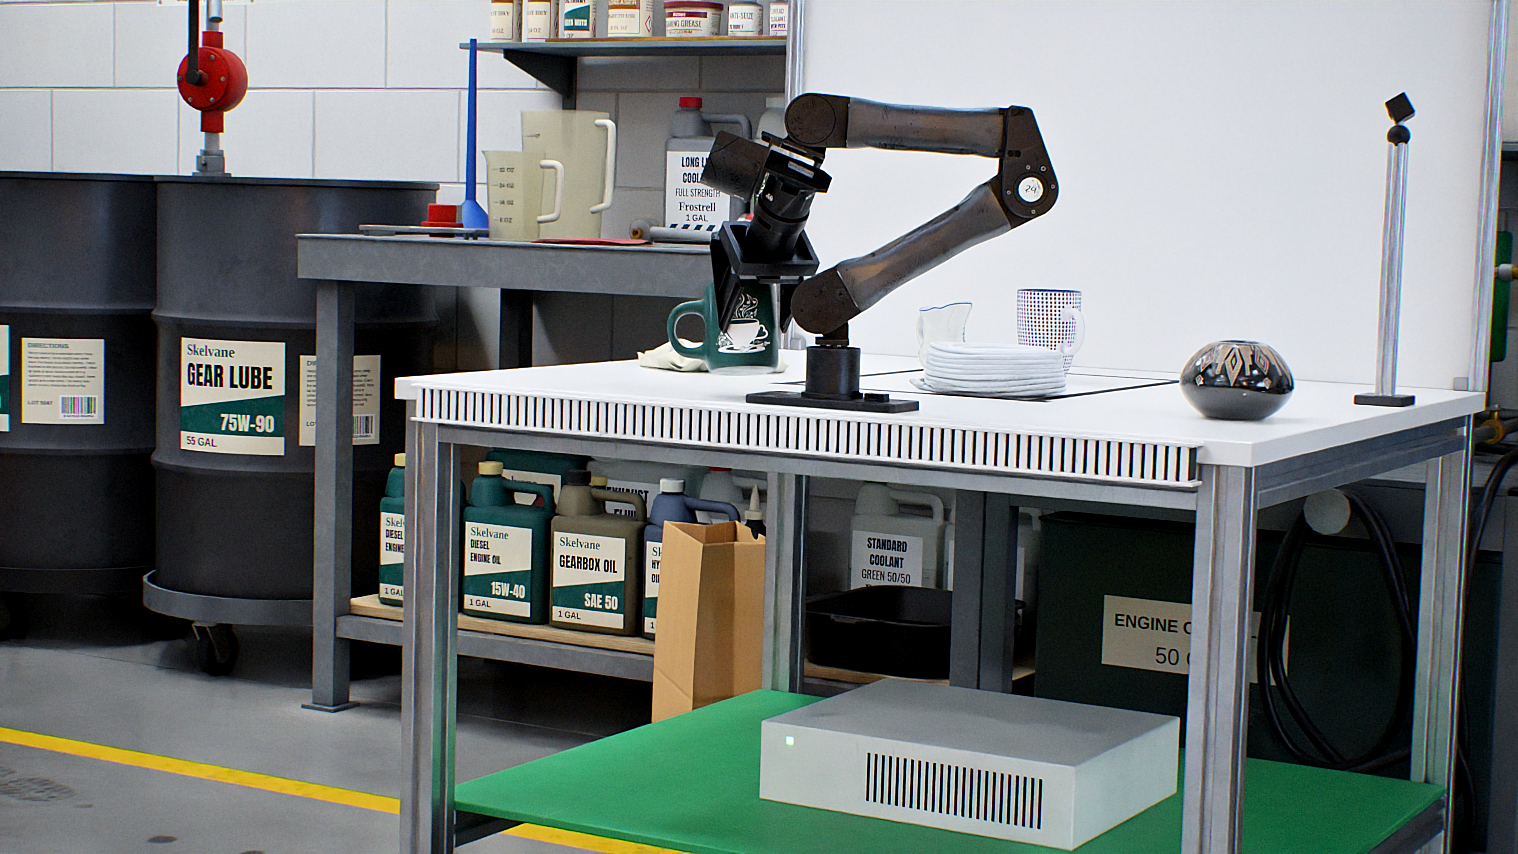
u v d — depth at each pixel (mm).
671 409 2742
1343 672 3662
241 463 4863
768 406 2711
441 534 2977
